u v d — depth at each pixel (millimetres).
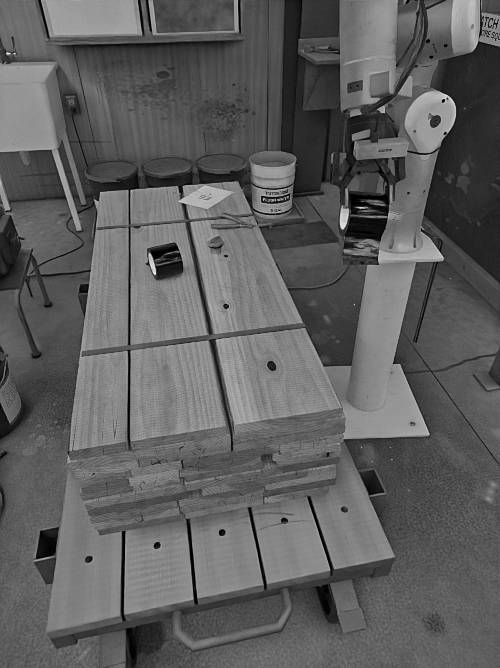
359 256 979
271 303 1259
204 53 3166
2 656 1261
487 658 1247
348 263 970
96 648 1269
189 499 1060
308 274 2697
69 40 2739
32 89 2574
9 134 2692
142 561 1100
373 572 1143
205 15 2796
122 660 1078
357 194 946
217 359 1133
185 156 3533
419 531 1506
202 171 2998
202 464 992
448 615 1323
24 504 1593
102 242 1529
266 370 1058
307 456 1055
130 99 3243
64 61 3050
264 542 1131
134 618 1034
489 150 2057
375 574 1147
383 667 1230
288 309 1237
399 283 1514
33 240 3036
